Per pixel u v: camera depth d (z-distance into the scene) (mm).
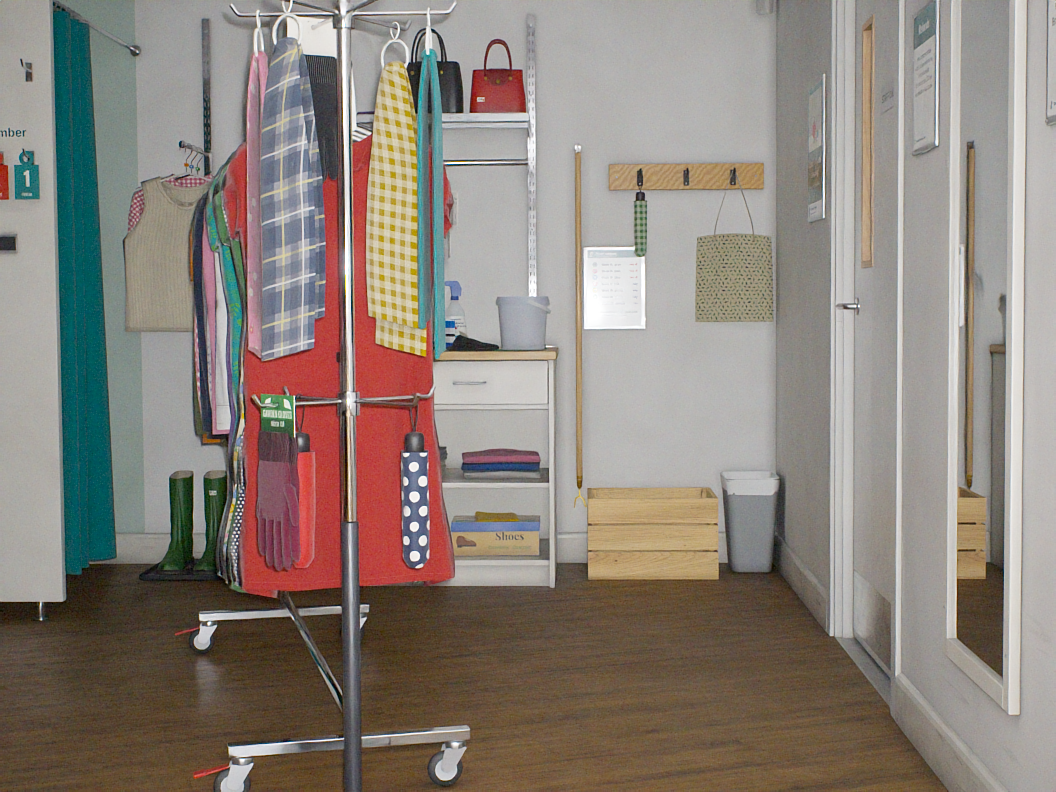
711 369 6112
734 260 6005
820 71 4950
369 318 3256
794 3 5533
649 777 3321
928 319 3443
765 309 6007
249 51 6101
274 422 2678
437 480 3306
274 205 2621
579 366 6080
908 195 3644
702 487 6093
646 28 6050
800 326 5424
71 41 5201
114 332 6176
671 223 6087
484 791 3232
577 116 6076
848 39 4623
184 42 6107
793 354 5604
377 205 2878
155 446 6195
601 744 3576
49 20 4971
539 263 6111
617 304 6101
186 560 6022
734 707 3900
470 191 6104
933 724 3349
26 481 5051
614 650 4563
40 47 4976
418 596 5449
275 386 3222
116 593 5546
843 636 4717
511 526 5708
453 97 5839
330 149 2884
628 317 6102
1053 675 2548
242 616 4568
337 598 5421
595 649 4578
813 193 5055
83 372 5265
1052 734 2555
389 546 3312
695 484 6138
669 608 5199
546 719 3798
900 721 3693
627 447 6138
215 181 3574
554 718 3807
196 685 4169
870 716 3806
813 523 5147
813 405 5134
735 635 4762
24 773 3380
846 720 3770
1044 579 2594
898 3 3679
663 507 5744
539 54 6068
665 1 6043
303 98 2611
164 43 6110
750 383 6110
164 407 6186
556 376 6132
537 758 3468
